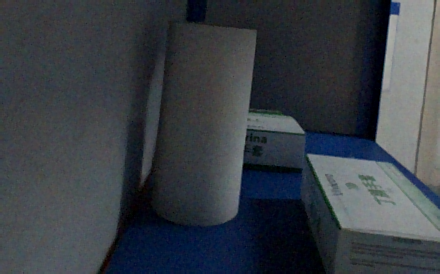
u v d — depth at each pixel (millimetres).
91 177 346
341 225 384
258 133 689
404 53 1970
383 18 984
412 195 474
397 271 376
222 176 495
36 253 250
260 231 491
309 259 443
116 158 427
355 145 898
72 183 301
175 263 411
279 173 685
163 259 416
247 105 522
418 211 432
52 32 240
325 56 1020
